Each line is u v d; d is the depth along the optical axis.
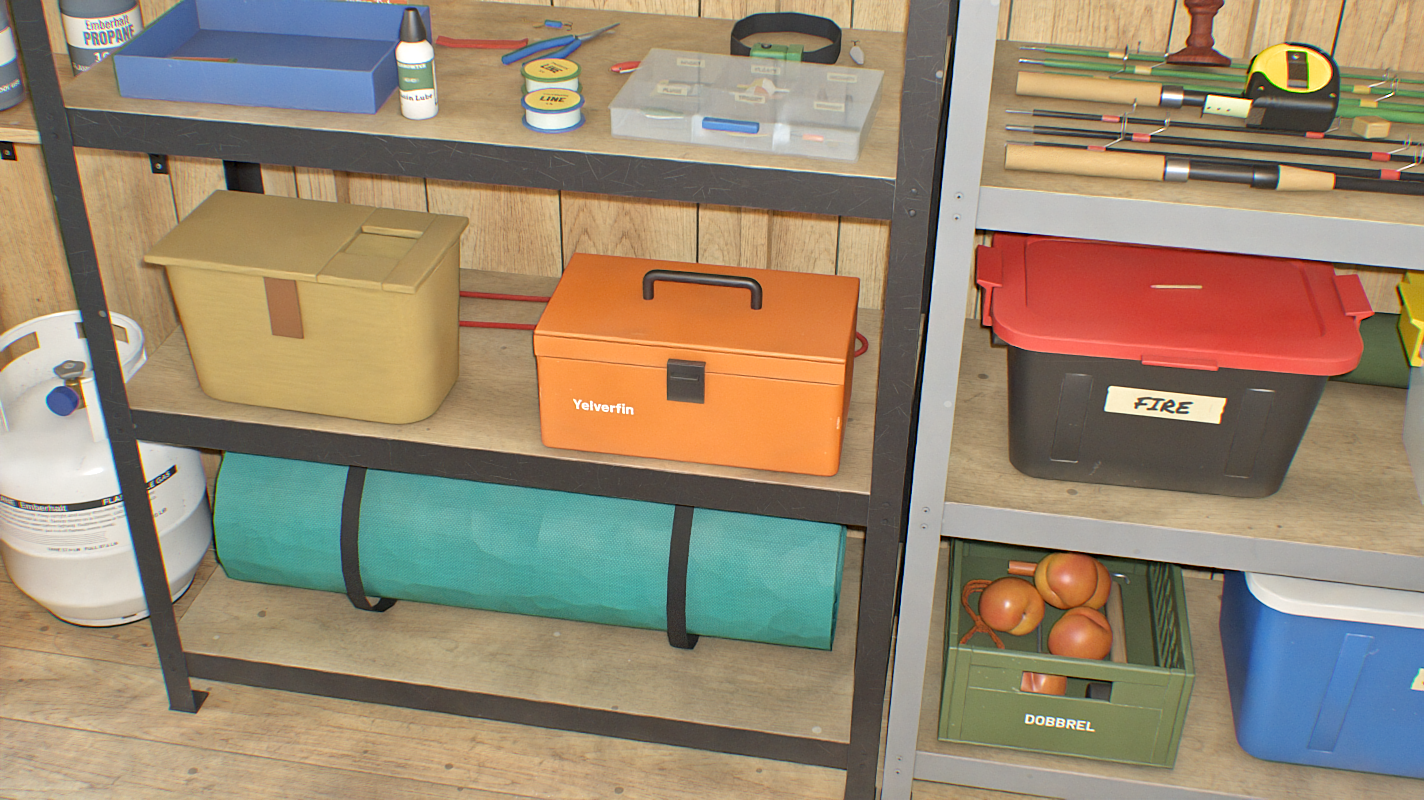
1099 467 1.874
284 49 1.932
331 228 1.958
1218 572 2.438
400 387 1.941
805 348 1.826
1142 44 2.030
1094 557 2.365
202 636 2.246
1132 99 1.819
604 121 1.771
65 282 2.534
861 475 1.903
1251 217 1.609
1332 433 1.993
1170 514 1.847
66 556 2.305
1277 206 1.614
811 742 2.101
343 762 2.205
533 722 2.173
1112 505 1.860
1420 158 1.641
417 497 2.136
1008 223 1.660
